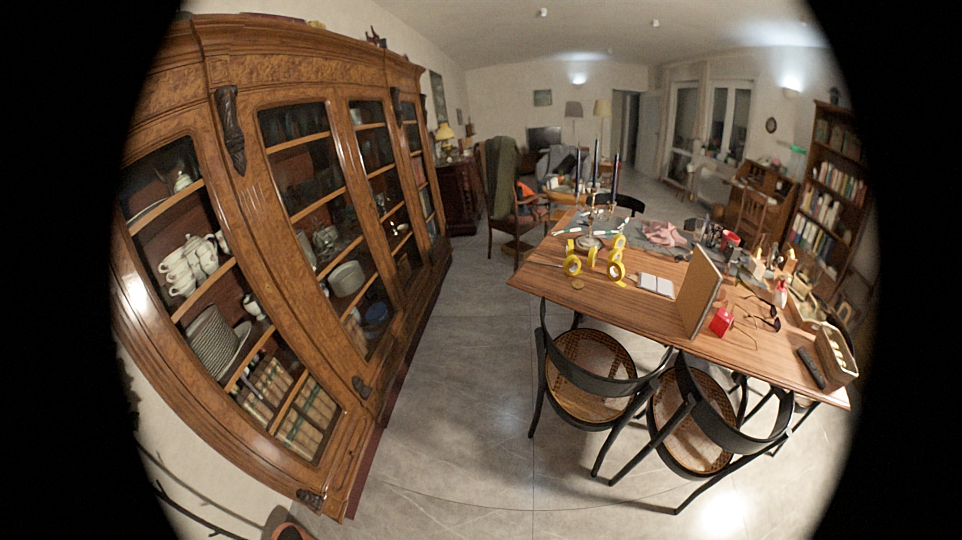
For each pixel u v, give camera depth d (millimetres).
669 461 508
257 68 358
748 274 652
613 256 808
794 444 404
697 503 563
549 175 3688
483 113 5360
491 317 1797
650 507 651
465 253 2715
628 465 692
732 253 670
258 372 525
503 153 1632
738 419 594
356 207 1006
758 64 1157
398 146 1386
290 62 488
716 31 1357
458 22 2230
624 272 744
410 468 961
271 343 768
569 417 707
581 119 5148
